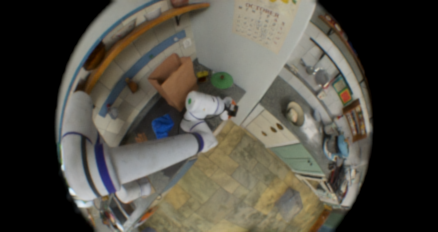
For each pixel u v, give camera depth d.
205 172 1.495
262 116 0.979
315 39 0.278
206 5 0.268
